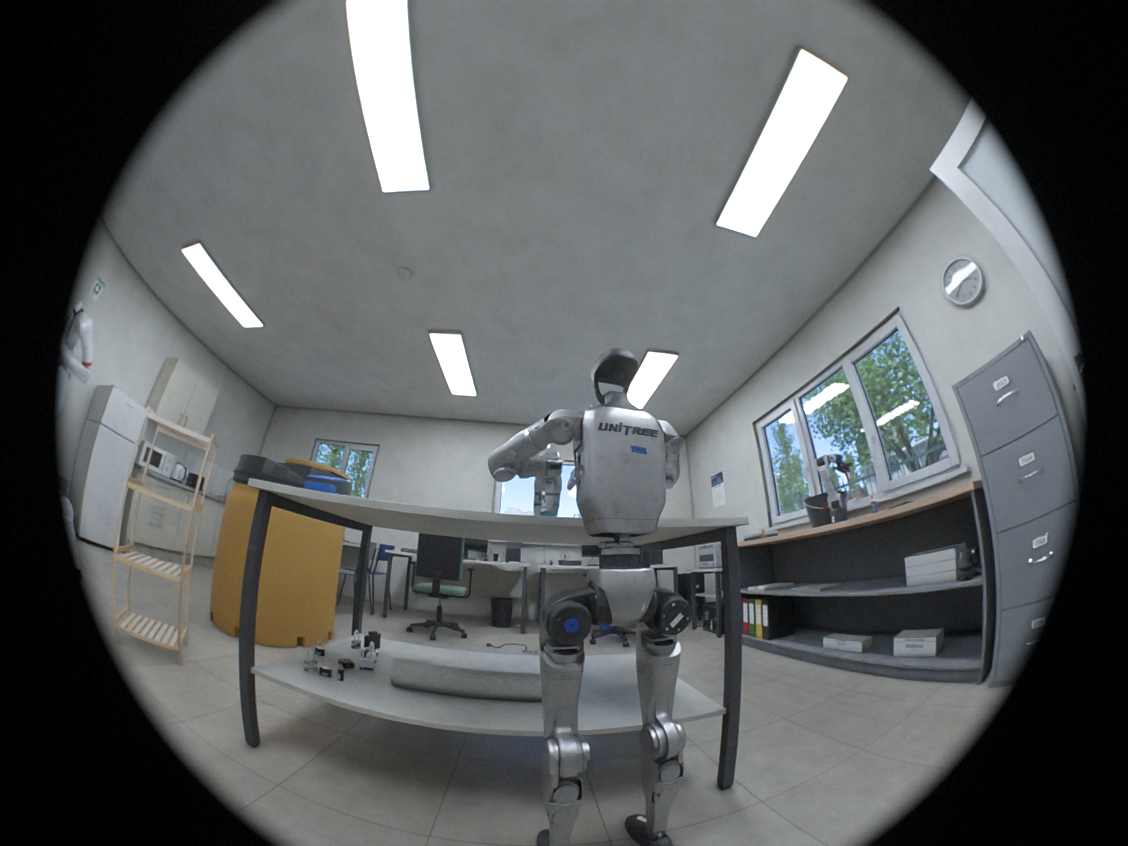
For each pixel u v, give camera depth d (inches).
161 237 48.13
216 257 65.18
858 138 39.92
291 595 57.38
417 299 96.90
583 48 36.16
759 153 50.03
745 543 93.13
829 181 52.04
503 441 182.15
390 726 34.70
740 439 139.42
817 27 21.87
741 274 83.82
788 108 39.25
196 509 39.56
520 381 144.57
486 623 130.23
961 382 31.79
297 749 20.62
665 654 23.88
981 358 37.19
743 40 29.98
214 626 43.27
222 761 10.41
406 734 33.63
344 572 100.94
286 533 61.03
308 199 58.38
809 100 36.16
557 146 55.09
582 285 92.91
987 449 26.41
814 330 94.59
